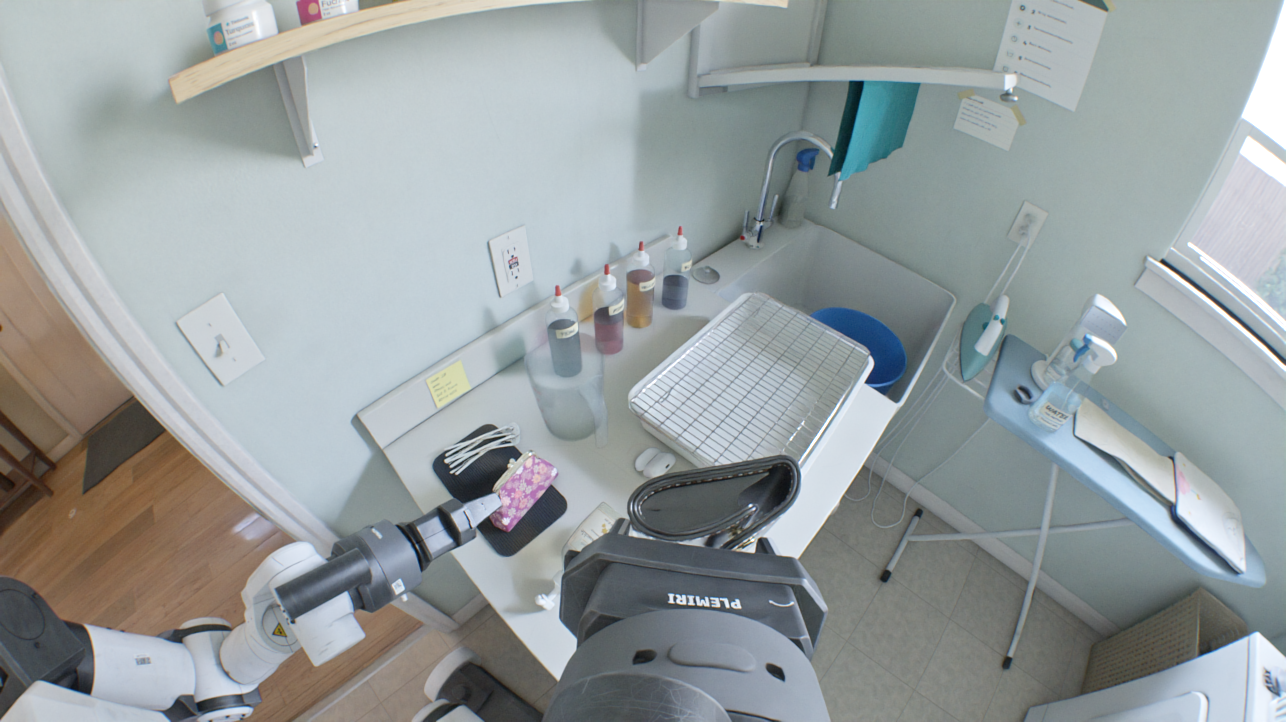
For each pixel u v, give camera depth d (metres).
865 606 1.326
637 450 0.716
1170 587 0.836
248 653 0.326
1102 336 0.684
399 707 1.039
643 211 0.908
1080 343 0.767
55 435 1.301
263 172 0.366
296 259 0.449
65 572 0.957
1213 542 0.501
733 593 0.164
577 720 0.054
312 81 0.354
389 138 0.462
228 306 0.399
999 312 0.856
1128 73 0.518
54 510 1.132
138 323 0.313
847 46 0.968
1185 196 0.538
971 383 1.221
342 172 0.440
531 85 0.563
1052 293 0.909
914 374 0.931
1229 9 0.261
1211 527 0.525
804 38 0.953
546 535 0.610
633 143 0.777
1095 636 1.107
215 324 0.393
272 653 0.330
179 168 0.288
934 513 1.559
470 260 0.661
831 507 0.650
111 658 0.203
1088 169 0.699
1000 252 0.973
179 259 0.330
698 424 0.752
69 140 0.177
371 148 0.452
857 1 0.873
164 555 1.192
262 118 0.334
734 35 0.781
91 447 1.440
